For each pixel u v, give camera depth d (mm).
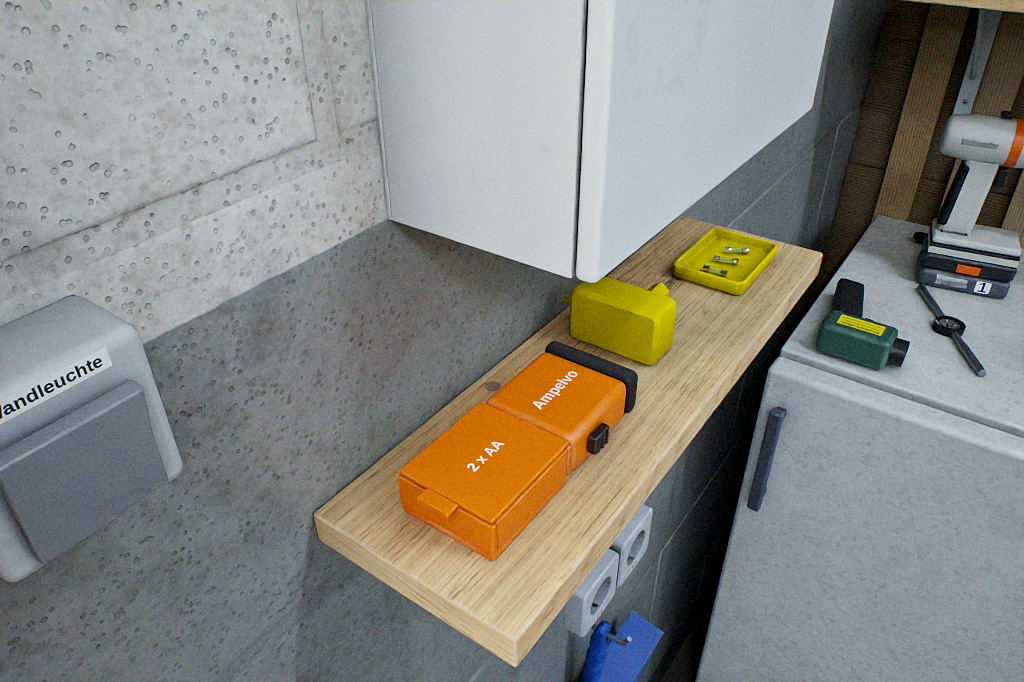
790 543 983
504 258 482
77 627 304
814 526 947
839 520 920
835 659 1030
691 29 314
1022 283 1032
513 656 344
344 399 397
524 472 384
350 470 421
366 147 353
